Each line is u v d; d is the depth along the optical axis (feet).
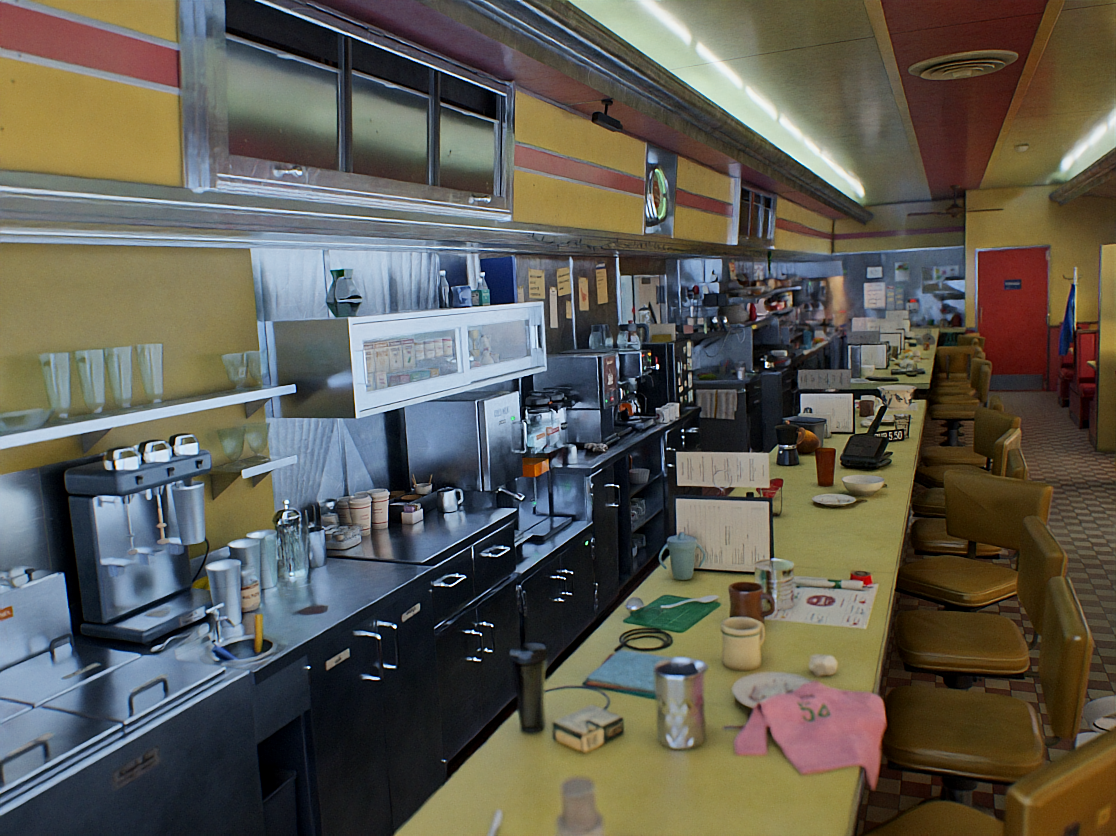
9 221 6.568
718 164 24.258
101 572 8.433
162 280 9.631
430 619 10.323
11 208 6.422
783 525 10.736
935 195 45.662
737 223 27.783
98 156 7.128
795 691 6.235
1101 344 28.556
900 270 49.838
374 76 10.732
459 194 12.085
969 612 10.226
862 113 20.984
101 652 7.933
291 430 11.543
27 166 6.586
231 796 7.445
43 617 8.037
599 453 16.728
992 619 9.958
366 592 9.516
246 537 9.756
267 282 11.122
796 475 13.387
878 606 7.969
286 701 8.077
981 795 10.460
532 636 13.340
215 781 7.281
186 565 9.373
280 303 11.340
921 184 39.342
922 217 48.998
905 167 32.500
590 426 17.305
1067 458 28.199
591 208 16.902
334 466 12.355
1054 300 42.419
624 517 17.753
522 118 13.940
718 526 9.101
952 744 7.400
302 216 9.429
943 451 19.216
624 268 23.186
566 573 14.465
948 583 11.199
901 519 10.715
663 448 19.747
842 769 5.373
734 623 7.025
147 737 6.658
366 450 13.032
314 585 9.840
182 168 7.901
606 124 15.057
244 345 10.764
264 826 7.806
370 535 11.798
